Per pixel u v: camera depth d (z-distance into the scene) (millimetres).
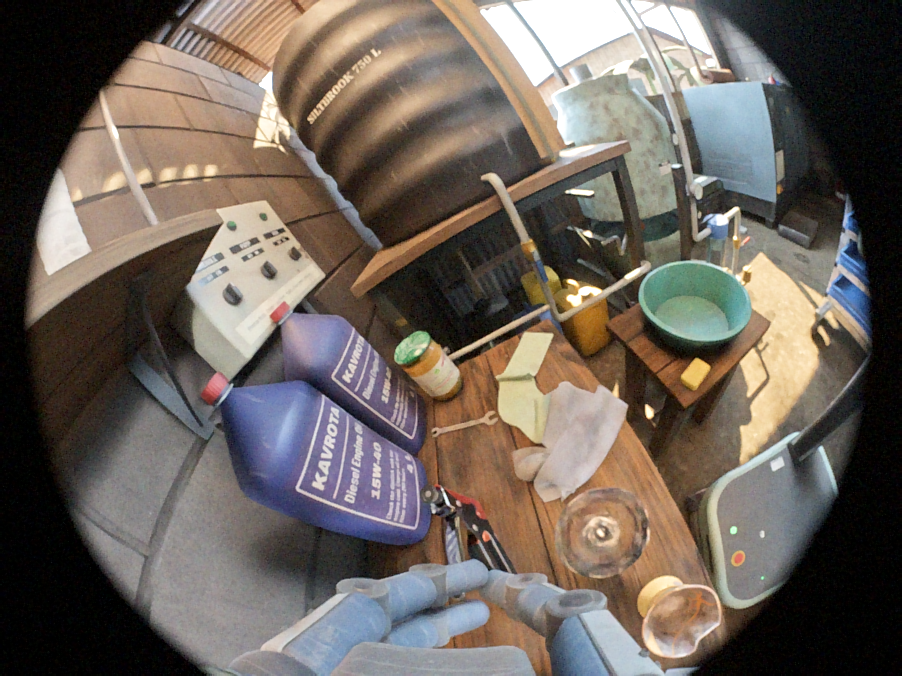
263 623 89
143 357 156
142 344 153
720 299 408
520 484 298
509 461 336
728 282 367
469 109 502
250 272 319
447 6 247
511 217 596
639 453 230
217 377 180
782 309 500
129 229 144
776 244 635
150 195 181
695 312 472
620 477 224
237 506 193
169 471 132
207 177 338
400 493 296
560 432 308
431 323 1610
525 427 364
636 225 690
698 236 609
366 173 662
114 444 75
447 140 552
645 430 806
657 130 631
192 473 162
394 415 410
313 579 205
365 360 410
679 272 514
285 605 136
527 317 781
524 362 473
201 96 275
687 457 593
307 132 613
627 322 622
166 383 181
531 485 288
